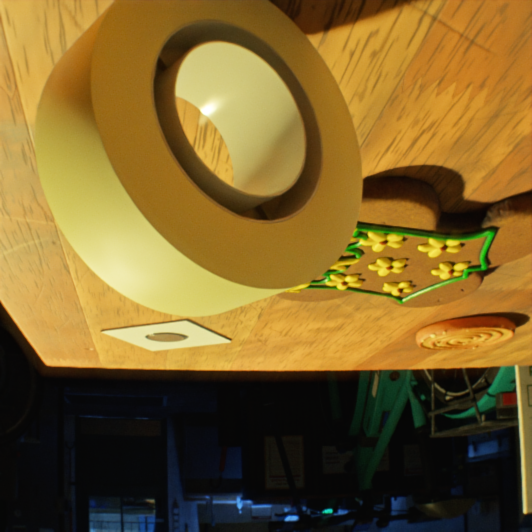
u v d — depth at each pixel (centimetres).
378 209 19.8
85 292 29.2
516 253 23.7
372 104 15.8
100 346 39.2
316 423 594.9
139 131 9.4
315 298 28.2
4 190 19.4
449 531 600.9
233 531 763.6
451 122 16.6
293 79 12.1
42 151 10.1
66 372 512.6
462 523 580.9
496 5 12.2
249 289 10.2
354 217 12.1
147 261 9.8
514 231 21.6
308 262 11.0
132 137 9.3
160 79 10.6
